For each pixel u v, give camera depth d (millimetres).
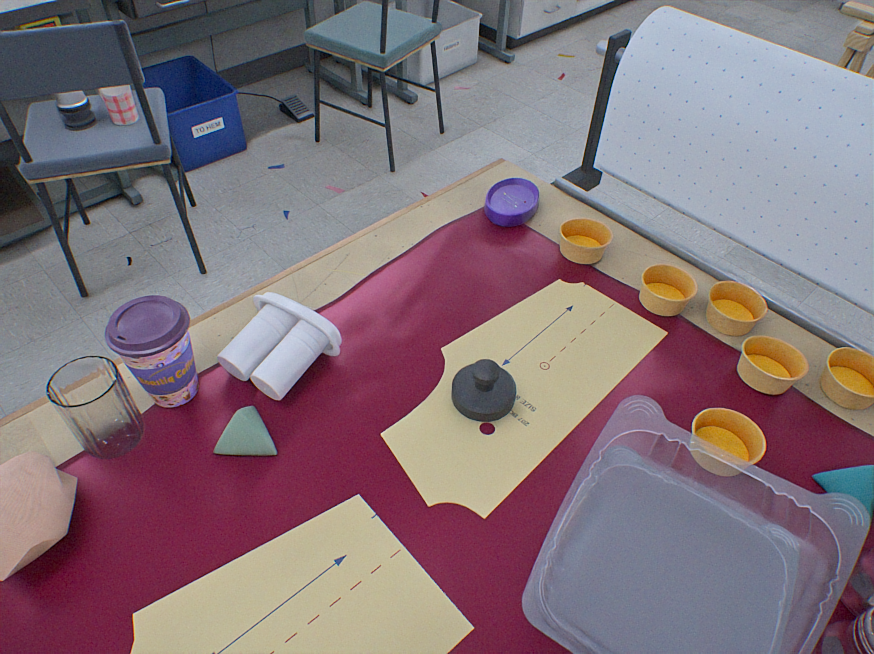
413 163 2724
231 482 679
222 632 576
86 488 669
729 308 875
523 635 584
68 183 2200
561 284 904
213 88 2727
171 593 599
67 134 1897
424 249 948
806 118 774
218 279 2199
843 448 733
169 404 735
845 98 757
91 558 619
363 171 2671
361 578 613
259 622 582
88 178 2575
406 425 733
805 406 772
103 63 1663
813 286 2273
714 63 835
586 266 933
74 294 2127
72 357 1945
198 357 795
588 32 3710
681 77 859
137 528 641
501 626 588
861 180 750
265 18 2879
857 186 756
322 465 696
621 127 953
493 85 3228
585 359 810
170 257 2268
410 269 917
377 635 578
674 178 930
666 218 2518
